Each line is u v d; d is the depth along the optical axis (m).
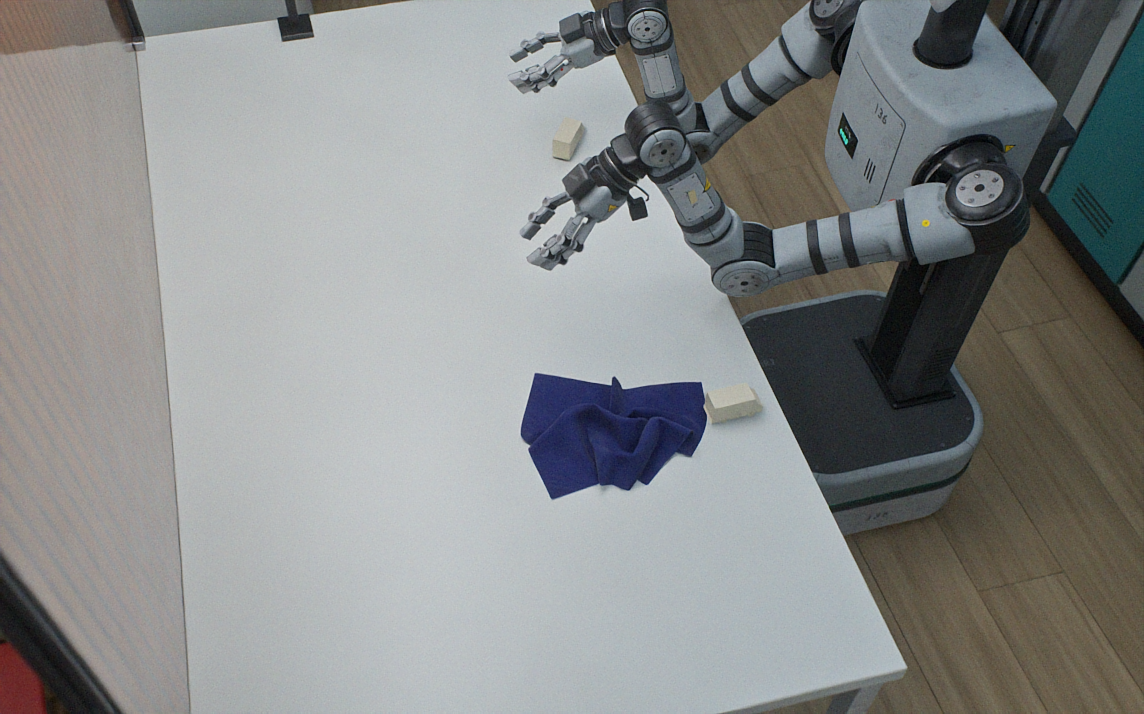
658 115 1.470
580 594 1.498
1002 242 1.592
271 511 1.574
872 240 1.629
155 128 2.039
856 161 1.795
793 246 1.673
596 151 2.007
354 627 1.472
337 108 2.074
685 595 1.497
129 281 1.578
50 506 1.000
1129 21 2.467
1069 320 2.744
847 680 1.431
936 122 1.596
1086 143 2.659
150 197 1.934
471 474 1.608
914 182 1.650
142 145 1.977
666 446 1.627
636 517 1.566
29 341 1.041
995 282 2.817
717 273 1.695
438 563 1.525
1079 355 2.682
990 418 2.577
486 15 2.236
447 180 1.964
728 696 1.417
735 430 1.652
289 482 1.602
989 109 1.597
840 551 1.536
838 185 1.874
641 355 1.735
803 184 3.025
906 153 1.670
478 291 1.813
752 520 1.564
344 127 2.044
